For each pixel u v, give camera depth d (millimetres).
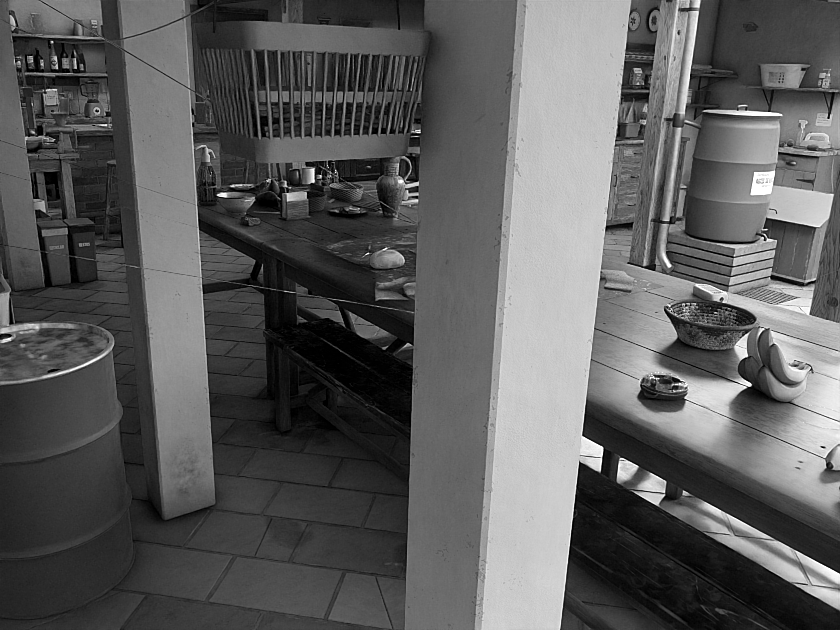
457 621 1132
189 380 2480
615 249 6688
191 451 2557
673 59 5323
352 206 4097
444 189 989
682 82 5304
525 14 831
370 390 2579
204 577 2303
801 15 7355
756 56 7788
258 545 2464
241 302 4916
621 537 1811
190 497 2604
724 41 8048
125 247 2399
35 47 7718
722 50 8083
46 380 1936
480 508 1037
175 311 2386
